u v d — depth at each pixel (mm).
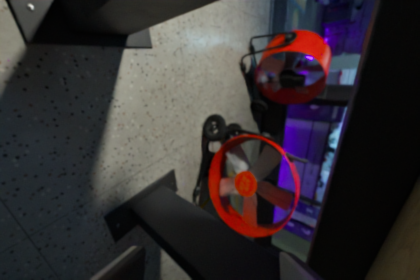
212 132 1224
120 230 845
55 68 553
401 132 197
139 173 893
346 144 236
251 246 630
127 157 820
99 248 787
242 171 1123
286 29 2640
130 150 826
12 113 495
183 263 628
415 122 187
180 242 667
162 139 980
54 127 577
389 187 222
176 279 1365
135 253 88
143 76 812
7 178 510
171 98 980
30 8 475
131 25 554
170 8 432
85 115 645
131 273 80
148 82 839
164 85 922
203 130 1266
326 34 7702
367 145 221
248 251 614
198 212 798
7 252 538
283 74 1488
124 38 697
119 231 841
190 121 1155
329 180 282
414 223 191
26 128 523
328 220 290
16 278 567
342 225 278
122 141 784
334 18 5858
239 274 549
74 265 710
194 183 1329
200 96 1195
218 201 1299
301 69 1481
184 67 1019
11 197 524
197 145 1271
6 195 514
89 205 716
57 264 658
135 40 736
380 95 197
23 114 513
